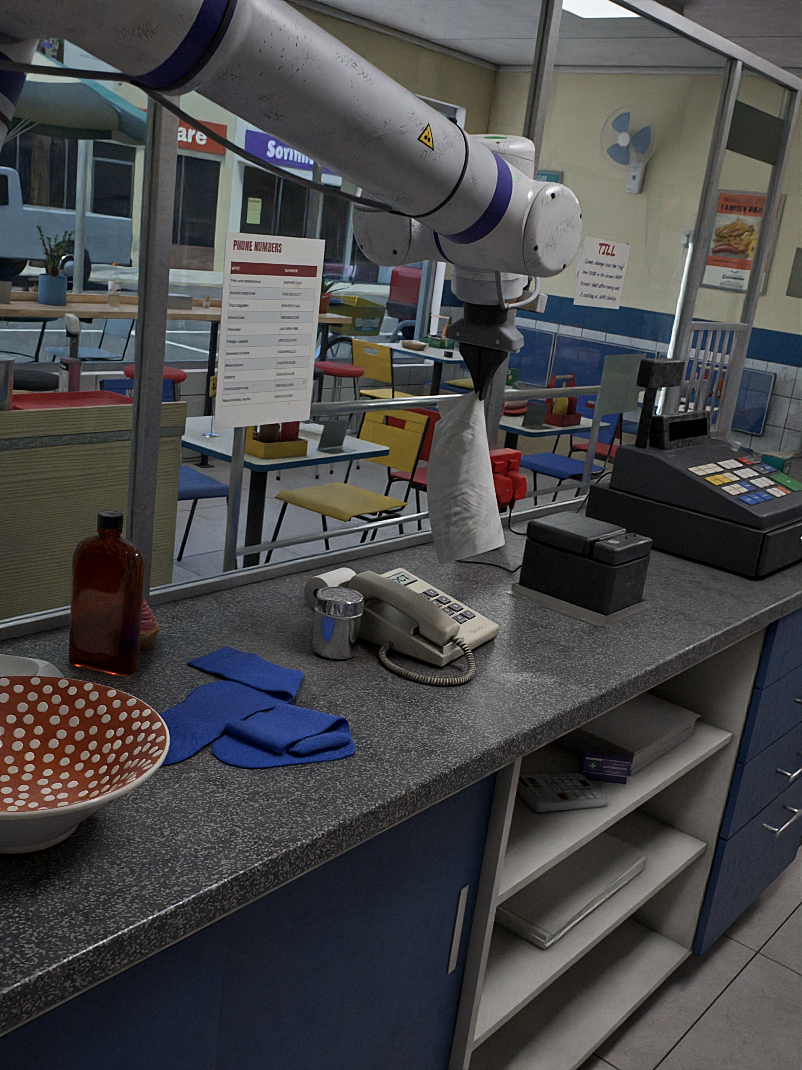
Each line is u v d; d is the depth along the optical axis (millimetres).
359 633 1611
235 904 1022
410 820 1331
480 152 1056
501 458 2227
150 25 769
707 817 2277
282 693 1400
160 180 1450
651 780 1969
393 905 1355
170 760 1197
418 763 1270
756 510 2200
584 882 2030
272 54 849
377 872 1304
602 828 1803
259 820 1108
